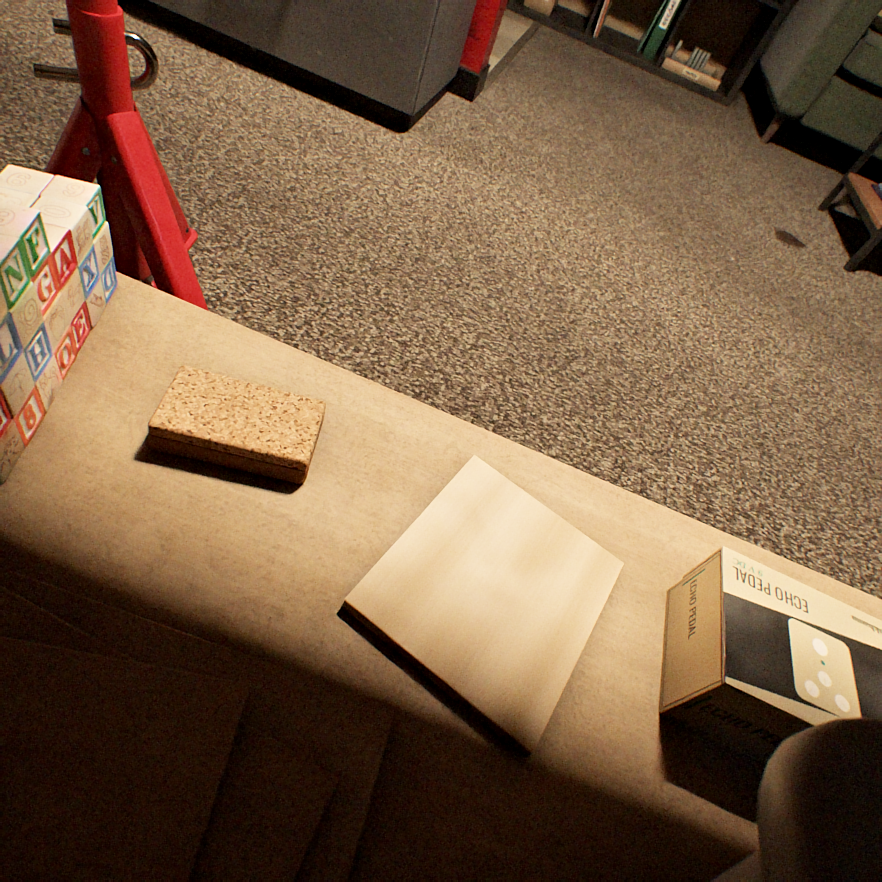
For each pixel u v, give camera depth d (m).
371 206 1.154
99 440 0.395
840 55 2.046
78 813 0.243
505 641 0.374
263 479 0.413
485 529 0.426
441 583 0.387
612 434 0.924
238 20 1.318
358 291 0.969
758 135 2.412
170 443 0.392
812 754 0.188
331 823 0.286
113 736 0.263
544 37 2.421
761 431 1.049
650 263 1.352
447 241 1.152
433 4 1.192
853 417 1.175
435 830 0.307
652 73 2.560
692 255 1.450
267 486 0.410
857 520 0.965
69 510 0.359
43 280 0.367
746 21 2.632
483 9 1.530
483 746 0.341
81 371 0.426
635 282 1.271
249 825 0.267
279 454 0.396
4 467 0.353
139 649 0.310
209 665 0.315
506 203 1.334
